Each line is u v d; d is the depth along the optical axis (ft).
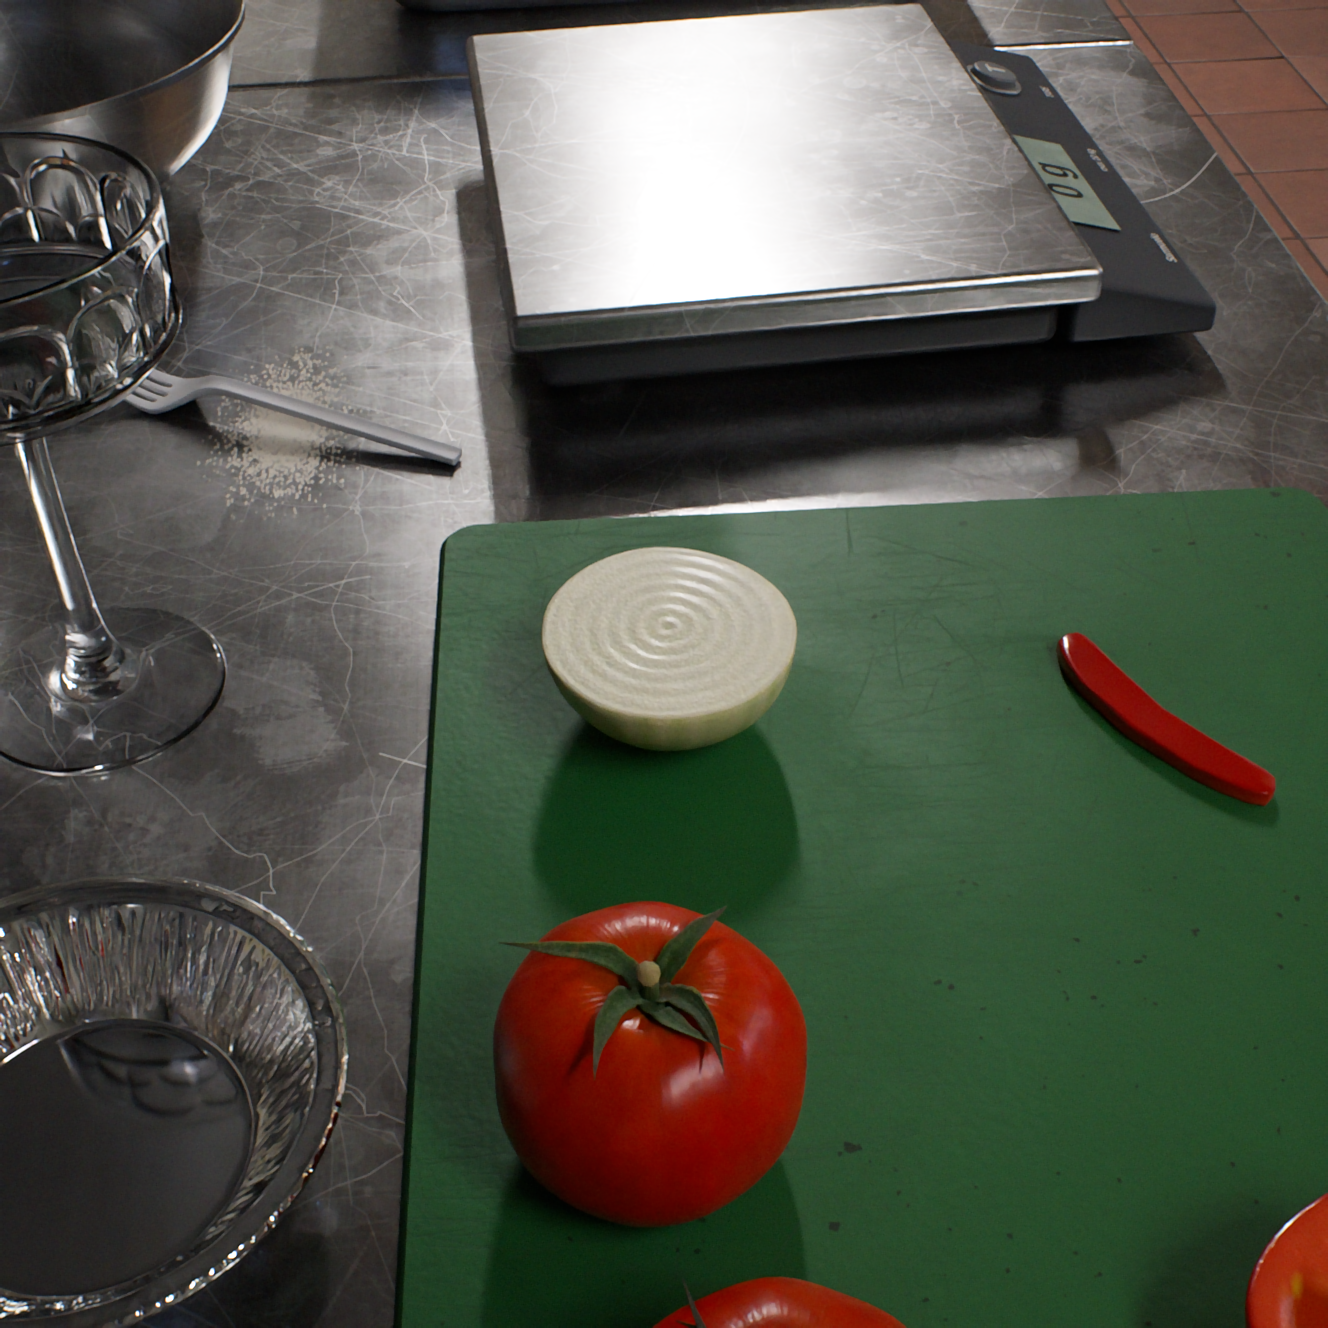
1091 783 1.520
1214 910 1.411
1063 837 1.473
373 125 2.663
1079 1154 1.246
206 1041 1.402
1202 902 1.418
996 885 1.435
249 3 3.041
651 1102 1.105
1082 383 2.097
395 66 2.826
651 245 2.064
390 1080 1.374
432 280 2.306
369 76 2.799
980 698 1.602
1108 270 2.092
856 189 2.161
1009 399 2.074
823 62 2.449
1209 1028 1.325
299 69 2.825
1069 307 2.084
